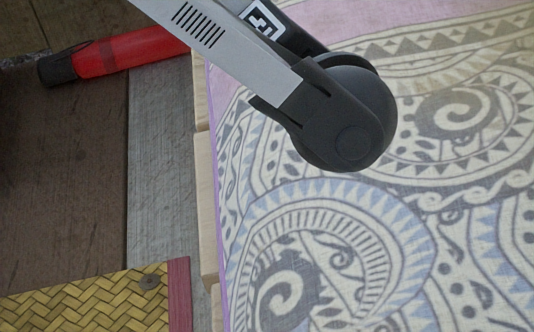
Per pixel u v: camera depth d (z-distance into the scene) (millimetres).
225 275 736
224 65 379
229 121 835
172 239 1534
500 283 645
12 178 1704
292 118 401
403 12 848
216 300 846
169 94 1769
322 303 666
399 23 839
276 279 695
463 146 731
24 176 1701
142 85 1802
